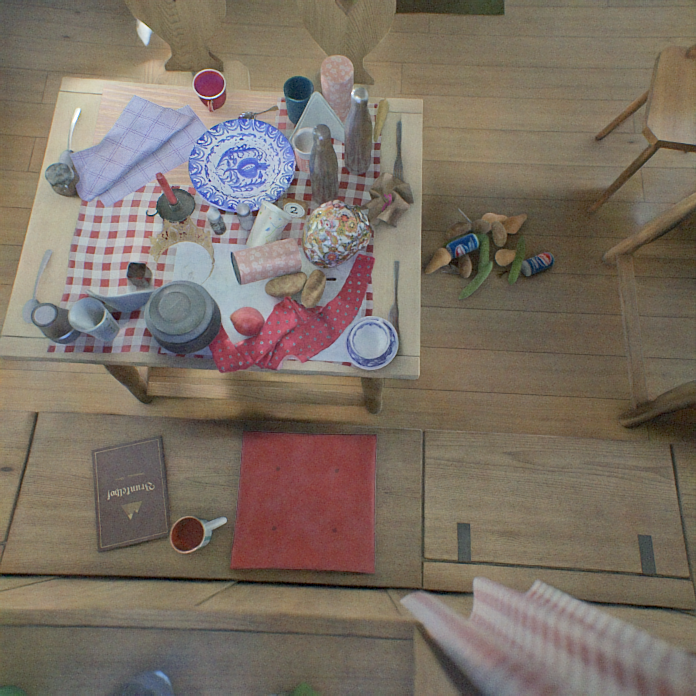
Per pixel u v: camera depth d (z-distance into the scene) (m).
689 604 1.412
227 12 2.570
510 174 2.328
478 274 2.129
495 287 2.170
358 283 1.339
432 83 2.465
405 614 1.053
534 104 2.435
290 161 1.408
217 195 1.380
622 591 1.418
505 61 2.503
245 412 2.009
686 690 0.346
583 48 2.525
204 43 1.811
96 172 1.422
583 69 2.491
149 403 2.015
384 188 1.379
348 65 1.346
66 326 1.243
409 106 1.503
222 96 1.436
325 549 1.407
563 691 0.330
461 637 0.531
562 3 2.601
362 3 1.655
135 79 2.451
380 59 2.502
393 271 1.354
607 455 1.520
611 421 2.013
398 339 1.301
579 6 2.596
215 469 1.498
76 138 1.458
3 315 2.113
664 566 1.437
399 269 1.356
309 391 1.923
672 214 1.807
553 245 2.228
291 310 1.277
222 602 1.124
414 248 1.374
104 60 2.478
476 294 2.160
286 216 1.339
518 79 2.474
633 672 0.405
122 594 1.186
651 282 2.182
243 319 1.233
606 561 1.438
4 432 1.524
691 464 1.516
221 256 1.360
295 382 2.045
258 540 1.411
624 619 1.216
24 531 1.447
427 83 2.465
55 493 1.476
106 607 0.952
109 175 1.420
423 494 1.489
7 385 2.031
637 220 2.265
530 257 2.211
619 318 2.135
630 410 1.950
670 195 2.300
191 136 1.462
